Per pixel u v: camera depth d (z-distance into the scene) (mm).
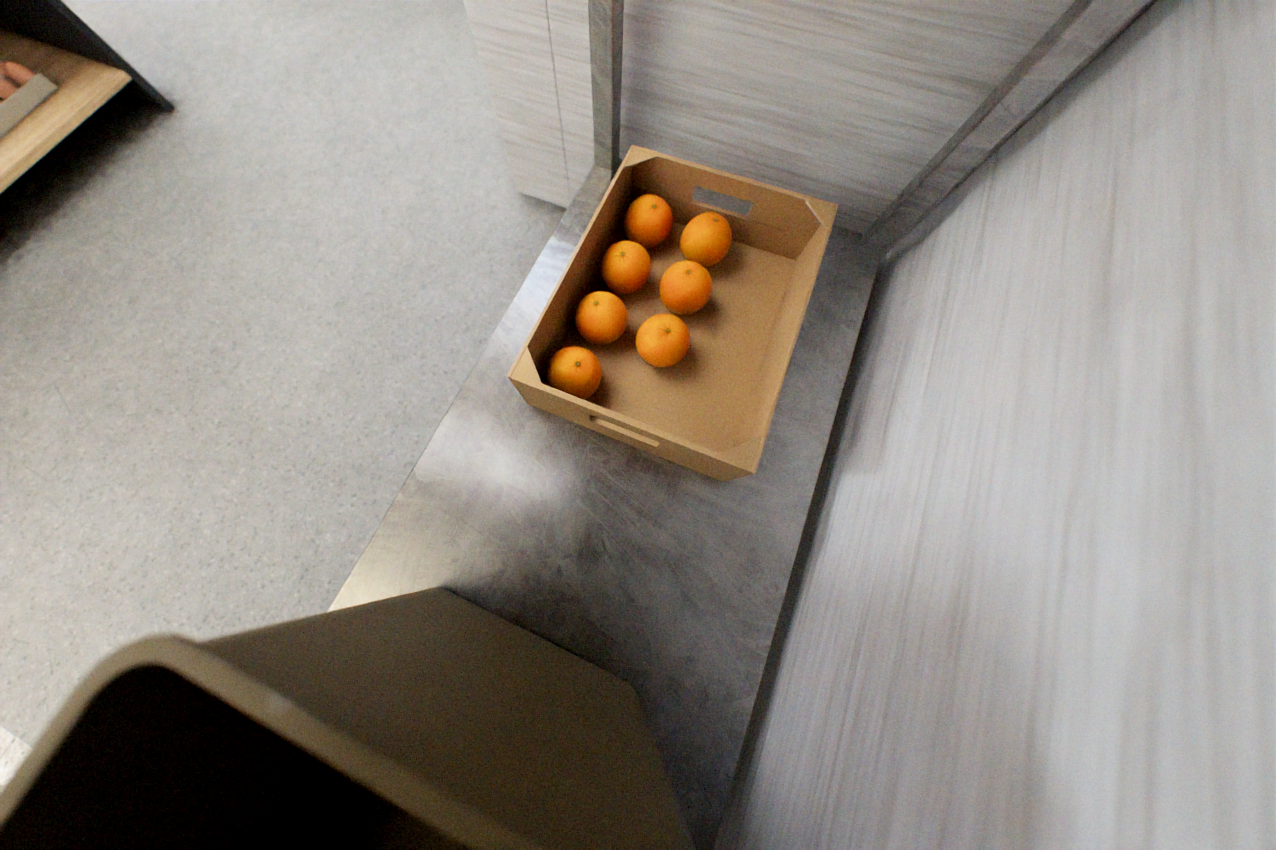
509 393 532
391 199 894
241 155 943
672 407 517
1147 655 181
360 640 262
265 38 1075
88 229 881
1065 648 211
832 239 601
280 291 823
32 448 726
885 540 377
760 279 576
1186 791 156
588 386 472
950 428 356
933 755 253
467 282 822
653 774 262
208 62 1048
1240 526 170
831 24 426
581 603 452
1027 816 198
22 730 590
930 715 266
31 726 592
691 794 396
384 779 162
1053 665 213
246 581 650
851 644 363
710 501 484
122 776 200
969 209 473
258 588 646
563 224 618
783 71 482
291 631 237
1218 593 169
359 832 386
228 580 651
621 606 450
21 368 777
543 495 490
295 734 168
